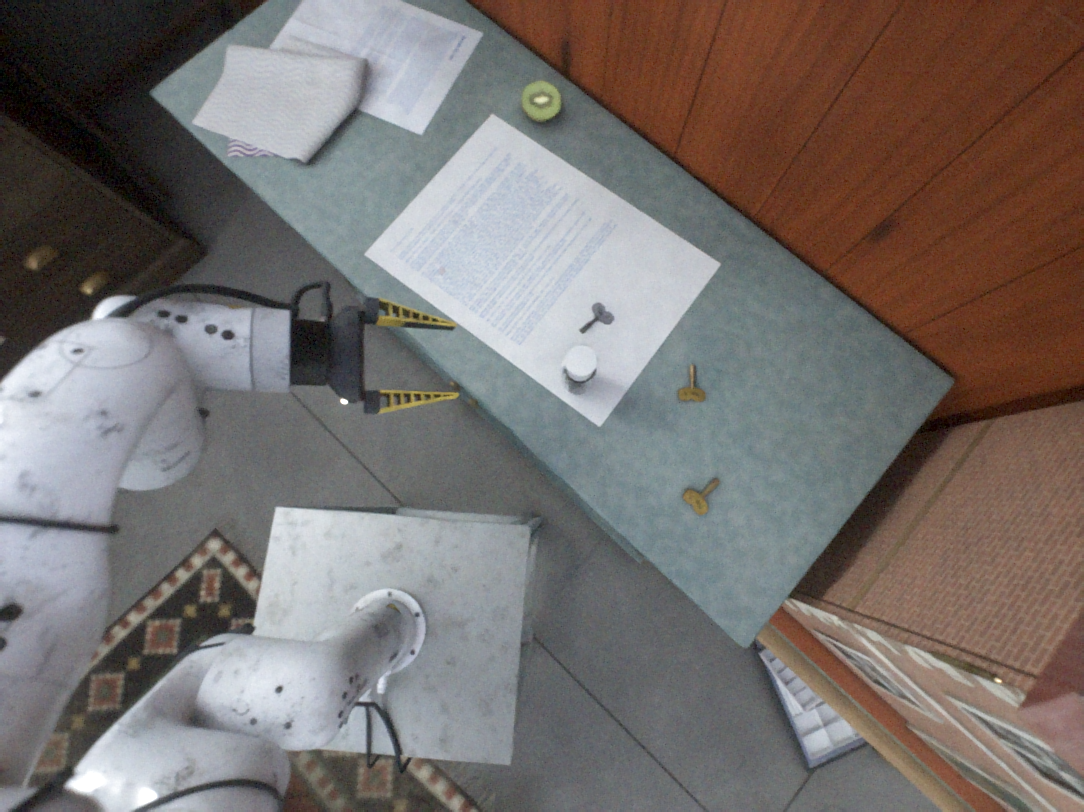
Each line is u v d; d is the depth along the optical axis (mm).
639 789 1273
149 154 1668
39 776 1275
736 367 659
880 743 797
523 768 1283
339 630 574
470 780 1274
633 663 1336
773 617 818
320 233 700
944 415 733
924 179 497
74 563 261
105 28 1575
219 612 1358
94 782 366
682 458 633
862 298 675
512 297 679
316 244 697
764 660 1302
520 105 745
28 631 247
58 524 252
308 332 427
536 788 1274
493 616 767
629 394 651
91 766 373
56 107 1616
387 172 721
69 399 271
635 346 665
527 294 680
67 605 262
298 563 784
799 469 631
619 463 632
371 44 768
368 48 767
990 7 369
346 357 448
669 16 562
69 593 262
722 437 639
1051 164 414
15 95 1307
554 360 660
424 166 723
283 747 463
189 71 758
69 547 258
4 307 1267
